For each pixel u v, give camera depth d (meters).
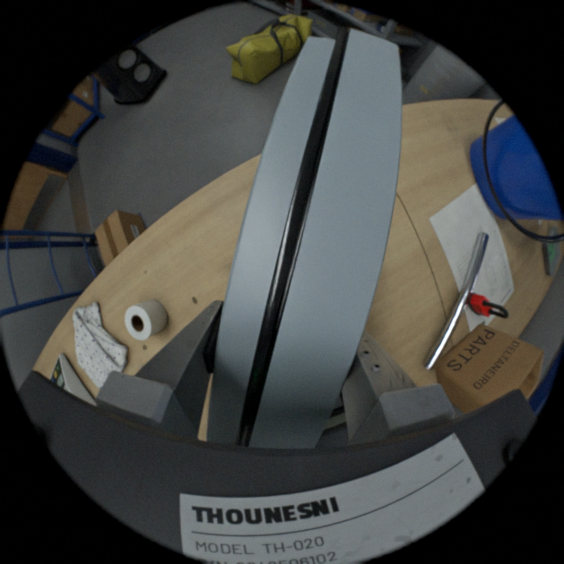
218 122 1.127
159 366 0.051
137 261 0.345
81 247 1.075
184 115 1.113
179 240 0.340
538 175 0.132
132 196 1.189
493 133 0.207
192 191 1.189
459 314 0.326
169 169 1.169
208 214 0.335
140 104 1.080
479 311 0.314
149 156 1.153
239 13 0.889
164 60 1.002
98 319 0.353
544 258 0.321
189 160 1.162
